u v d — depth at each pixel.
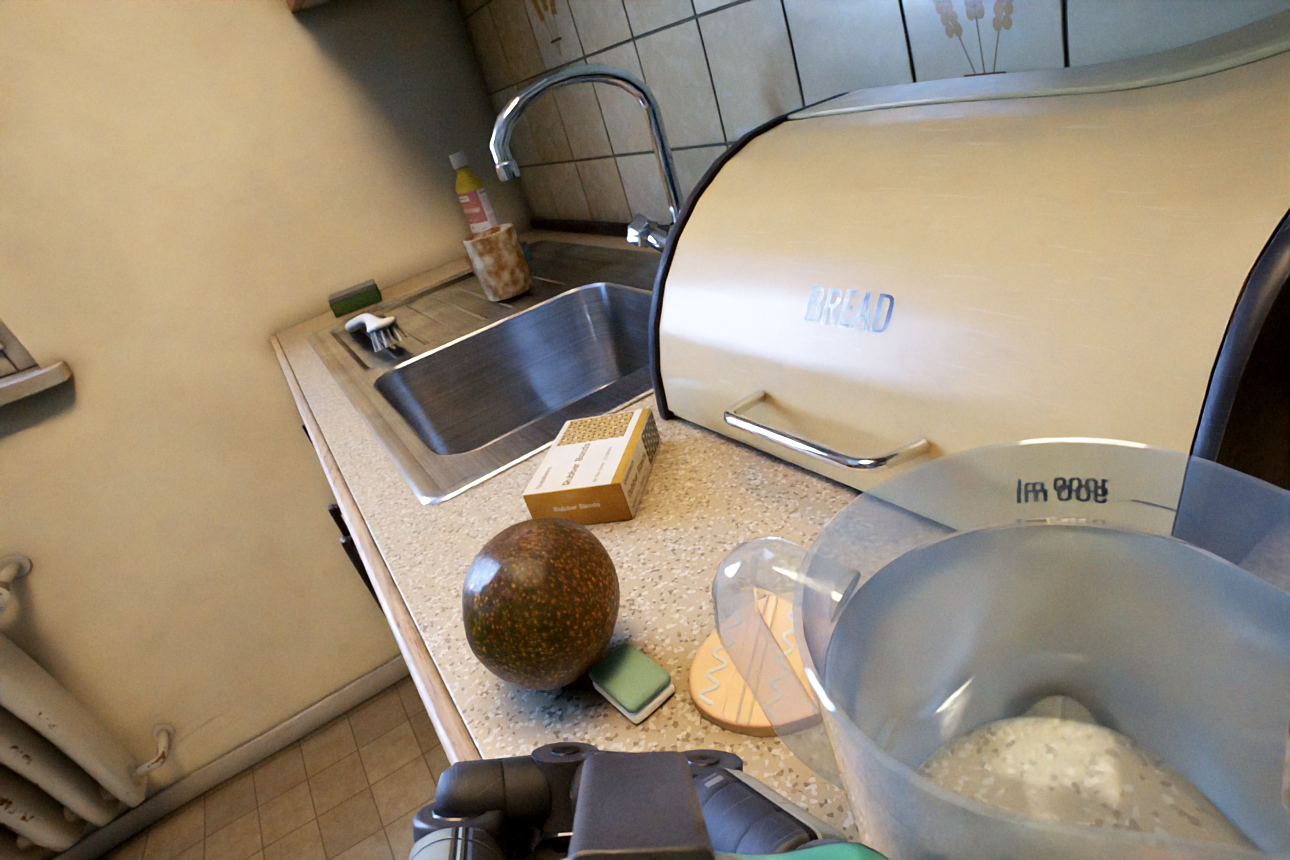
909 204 0.371
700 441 0.522
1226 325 0.238
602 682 0.326
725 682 0.312
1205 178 0.261
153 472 1.332
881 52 0.643
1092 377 0.278
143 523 1.345
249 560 1.471
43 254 1.148
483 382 0.976
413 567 0.483
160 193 1.212
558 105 1.224
